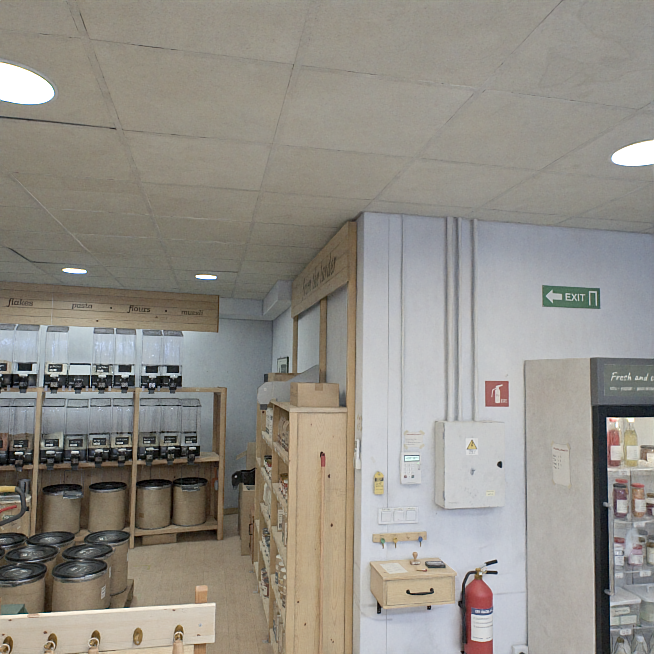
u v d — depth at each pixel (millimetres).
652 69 1657
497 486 3078
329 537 3165
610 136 2130
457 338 3236
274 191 2845
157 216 3328
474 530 3172
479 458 3068
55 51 1613
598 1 1360
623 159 2344
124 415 6962
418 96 1849
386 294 3168
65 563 3787
